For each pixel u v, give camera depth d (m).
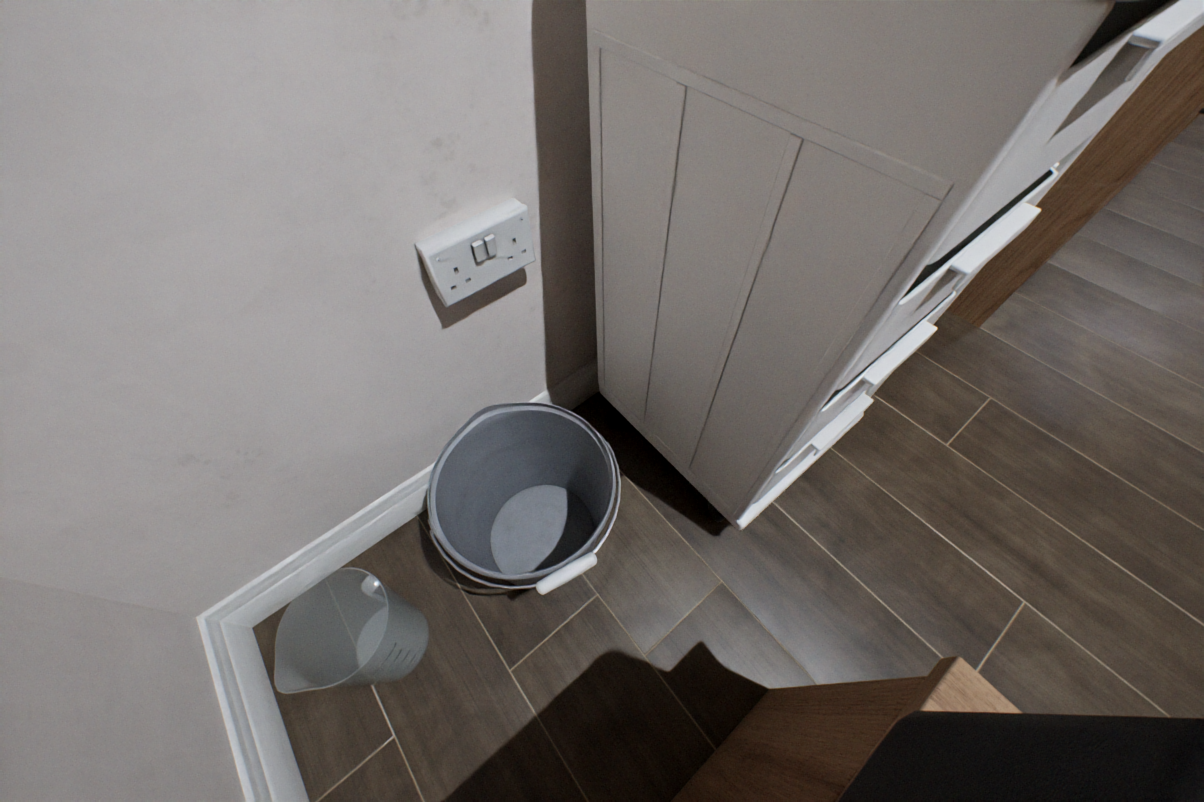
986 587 0.811
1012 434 0.977
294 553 0.781
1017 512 0.883
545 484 0.943
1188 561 0.824
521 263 0.637
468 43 0.448
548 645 0.783
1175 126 0.747
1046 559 0.834
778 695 0.665
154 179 0.368
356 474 0.751
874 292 0.354
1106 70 0.285
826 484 0.929
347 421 0.665
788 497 0.916
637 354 0.730
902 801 0.247
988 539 0.857
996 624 0.778
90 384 0.432
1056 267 1.258
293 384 0.569
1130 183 1.460
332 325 0.551
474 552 0.749
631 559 0.859
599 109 0.488
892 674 0.743
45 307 0.377
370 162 0.461
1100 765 0.175
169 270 0.414
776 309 0.446
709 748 0.698
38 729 0.439
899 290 0.340
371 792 0.682
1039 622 0.777
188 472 0.556
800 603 0.807
